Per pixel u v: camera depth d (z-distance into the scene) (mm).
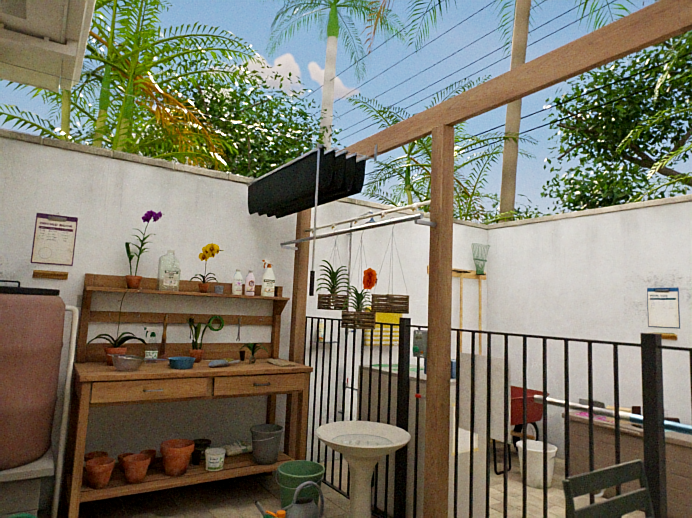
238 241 3658
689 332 3566
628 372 3902
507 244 5052
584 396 4189
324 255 4081
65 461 2891
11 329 2334
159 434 3236
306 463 3068
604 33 1815
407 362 2740
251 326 3664
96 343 3040
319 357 3978
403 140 2796
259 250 3749
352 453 2253
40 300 2463
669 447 3086
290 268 3890
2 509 2329
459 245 5024
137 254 3245
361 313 2670
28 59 2998
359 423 2670
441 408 2329
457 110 2443
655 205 3847
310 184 2823
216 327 3512
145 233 3285
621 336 3978
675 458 3051
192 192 3488
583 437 3570
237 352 3555
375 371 3020
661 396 1629
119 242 3188
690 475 2973
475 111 2337
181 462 2847
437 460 2289
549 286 4587
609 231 4153
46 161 2987
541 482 3528
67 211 3031
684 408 3543
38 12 2491
